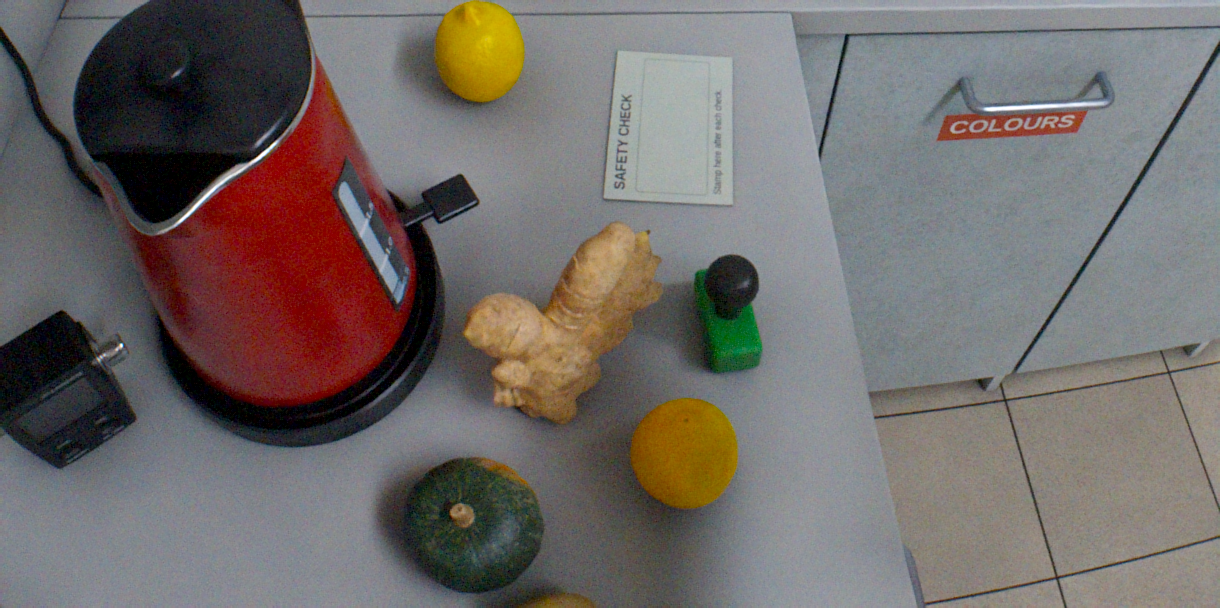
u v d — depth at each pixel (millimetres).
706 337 564
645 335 576
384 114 641
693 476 468
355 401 486
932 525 1368
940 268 1165
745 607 473
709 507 509
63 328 401
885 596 492
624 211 635
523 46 660
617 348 566
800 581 489
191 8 400
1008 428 1507
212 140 360
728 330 560
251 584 408
